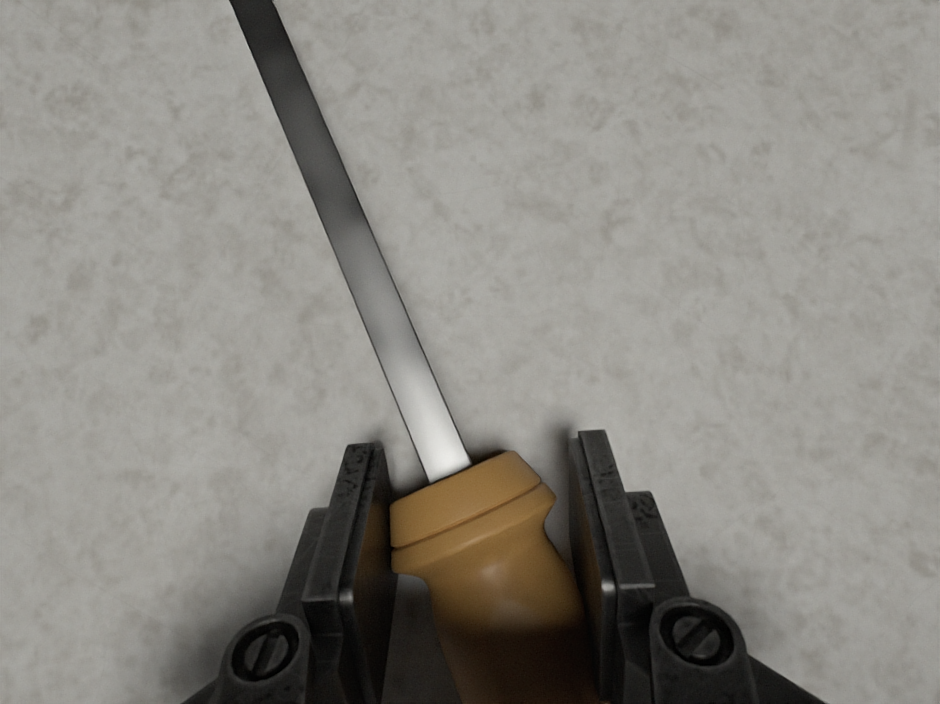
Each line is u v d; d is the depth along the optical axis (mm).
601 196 154
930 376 148
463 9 160
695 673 79
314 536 114
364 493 113
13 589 142
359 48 159
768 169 155
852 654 140
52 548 143
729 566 143
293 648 90
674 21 160
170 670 140
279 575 143
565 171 155
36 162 155
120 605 142
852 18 160
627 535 97
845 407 147
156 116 156
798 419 147
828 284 151
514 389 148
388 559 123
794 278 151
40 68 158
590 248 152
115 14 160
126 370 148
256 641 90
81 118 156
